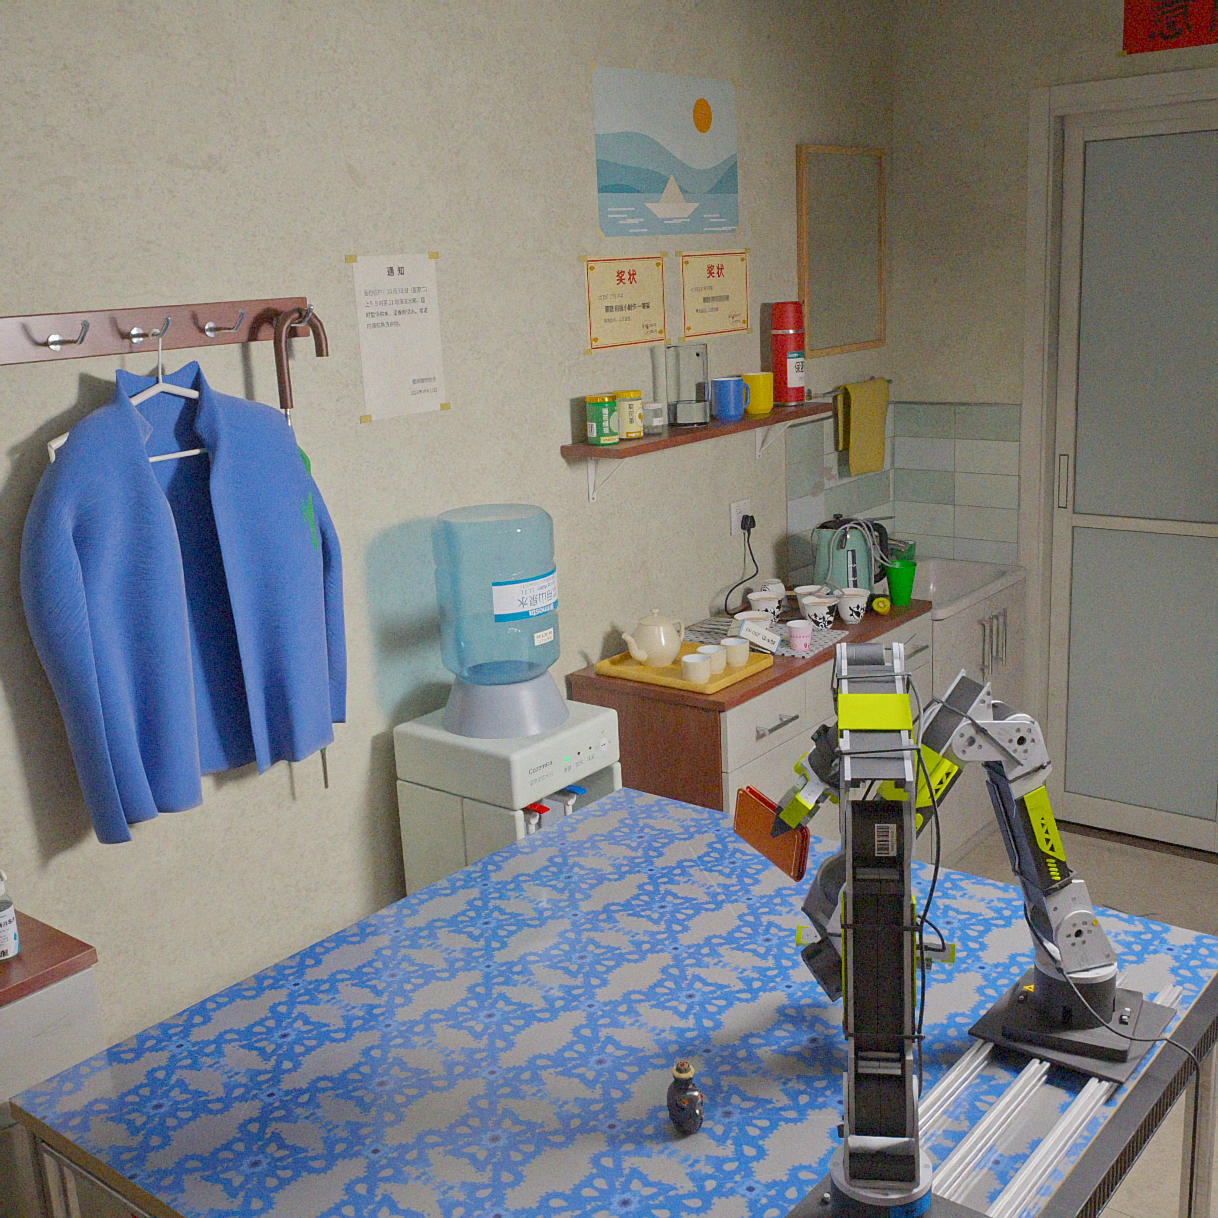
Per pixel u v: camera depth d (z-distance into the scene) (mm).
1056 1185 1433
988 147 3896
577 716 2682
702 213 3371
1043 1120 1540
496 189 2813
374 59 2531
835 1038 1720
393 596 2717
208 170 2286
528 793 2530
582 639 3195
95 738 2102
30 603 2054
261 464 2306
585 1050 1721
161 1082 1699
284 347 2343
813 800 1507
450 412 2782
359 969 1949
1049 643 4184
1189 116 3613
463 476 2832
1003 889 2090
